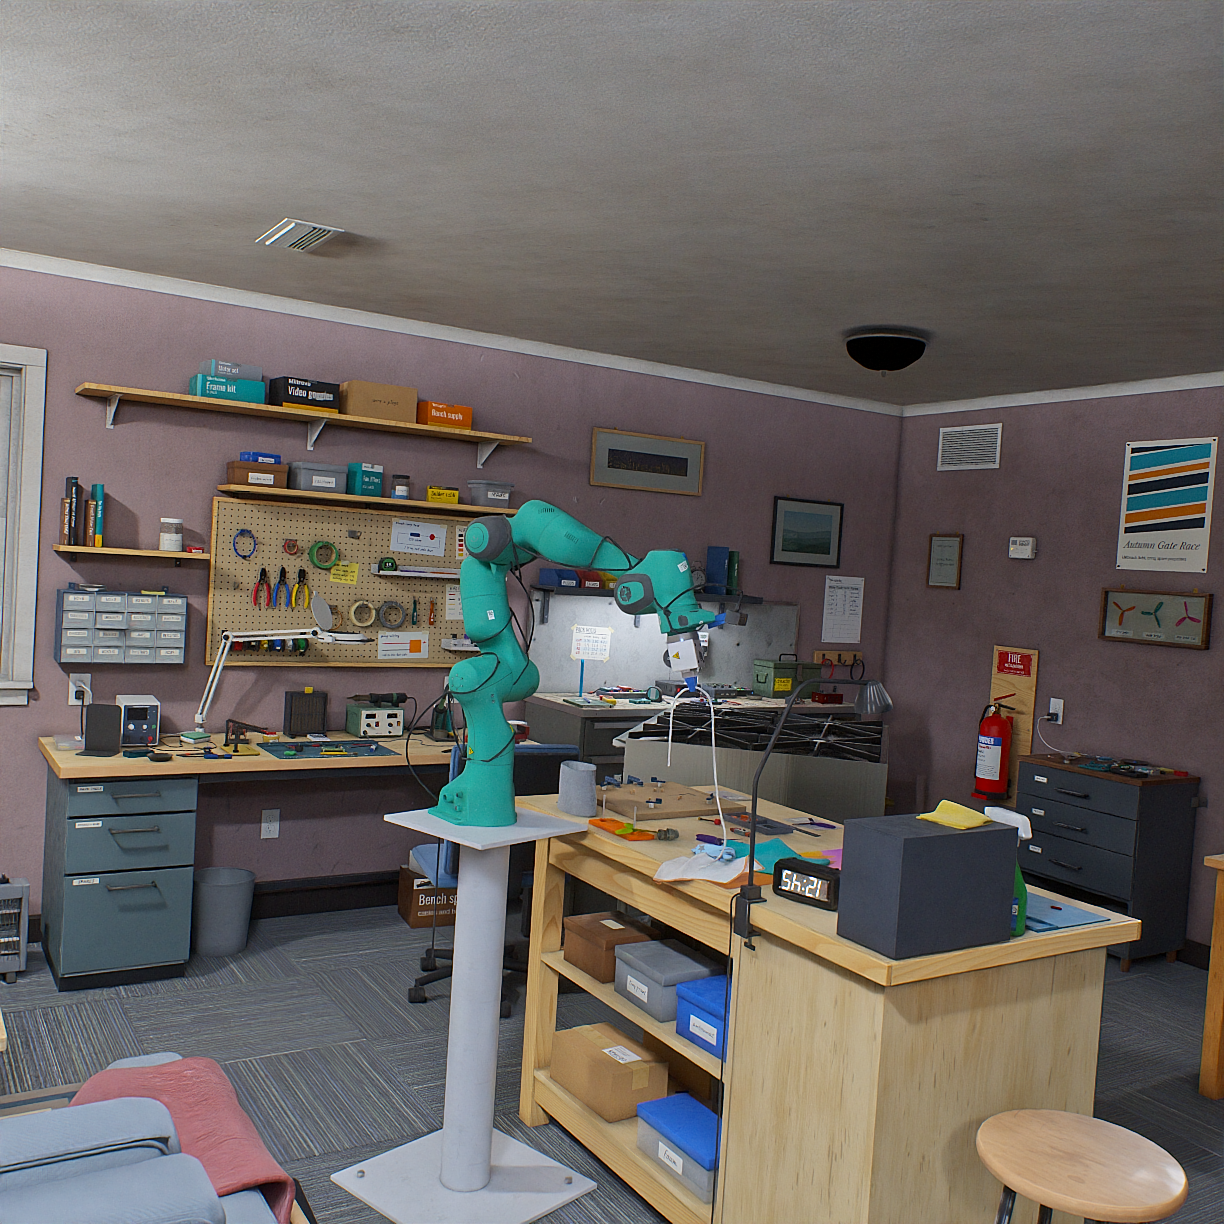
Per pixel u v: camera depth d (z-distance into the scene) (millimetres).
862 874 2066
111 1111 1381
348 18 2104
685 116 2459
